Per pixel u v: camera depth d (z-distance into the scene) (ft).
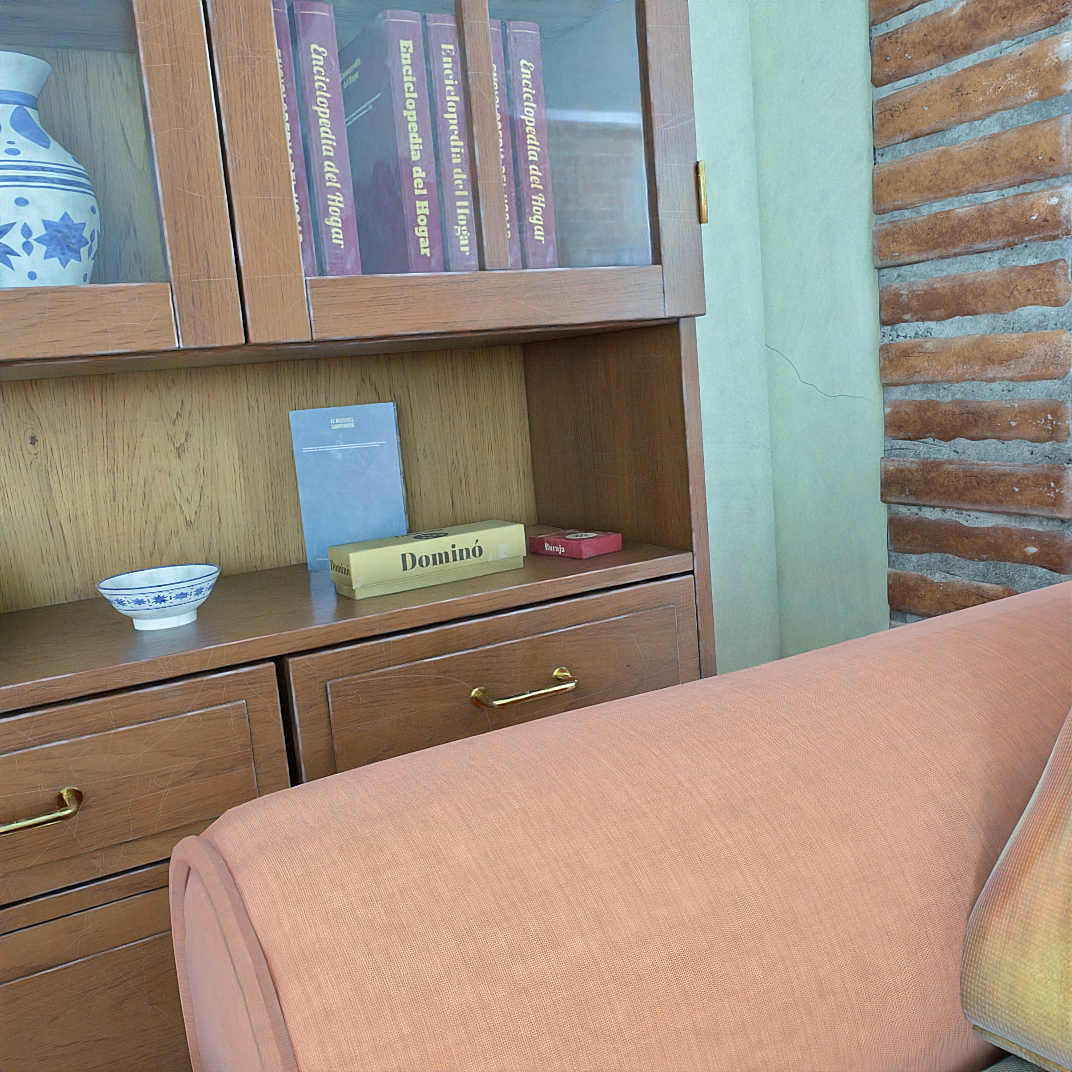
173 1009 2.914
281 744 2.985
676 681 3.636
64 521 3.687
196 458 3.885
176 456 3.850
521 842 1.401
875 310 4.633
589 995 1.275
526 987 1.256
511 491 4.542
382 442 3.848
